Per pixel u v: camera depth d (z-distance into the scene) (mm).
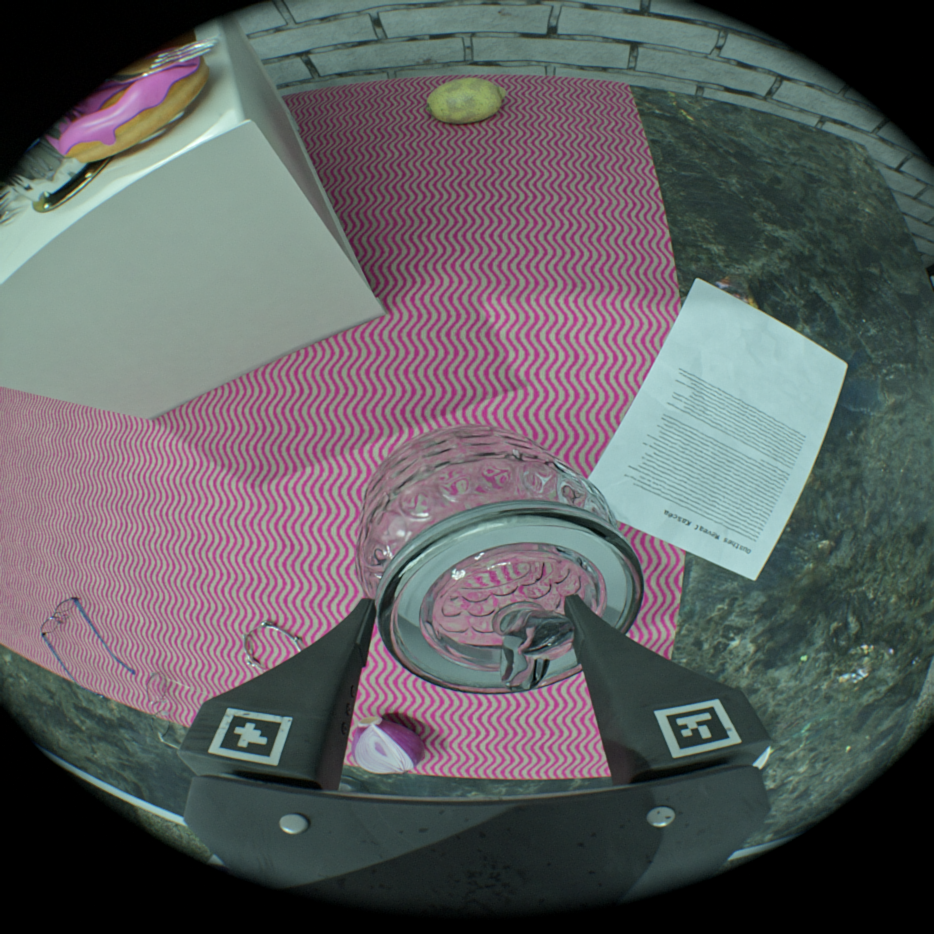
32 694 449
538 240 475
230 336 380
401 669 433
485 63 649
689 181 477
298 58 589
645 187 477
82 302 231
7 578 470
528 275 470
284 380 472
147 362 351
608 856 54
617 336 458
